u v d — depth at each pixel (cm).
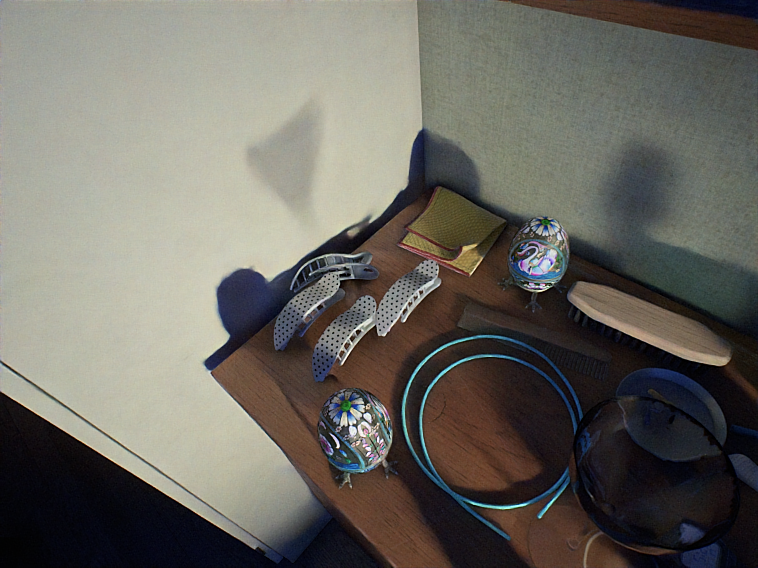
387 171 69.5
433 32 58.8
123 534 127.1
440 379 53.5
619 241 58.9
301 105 51.7
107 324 46.6
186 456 65.8
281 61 47.2
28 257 38.2
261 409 53.5
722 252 50.5
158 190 43.9
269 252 58.9
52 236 38.8
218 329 58.6
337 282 59.9
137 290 47.3
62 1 32.2
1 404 158.8
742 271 50.2
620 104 48.2
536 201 64.4
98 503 133.4
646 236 55.8
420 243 66.8
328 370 53.0
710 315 56.4
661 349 50.6
